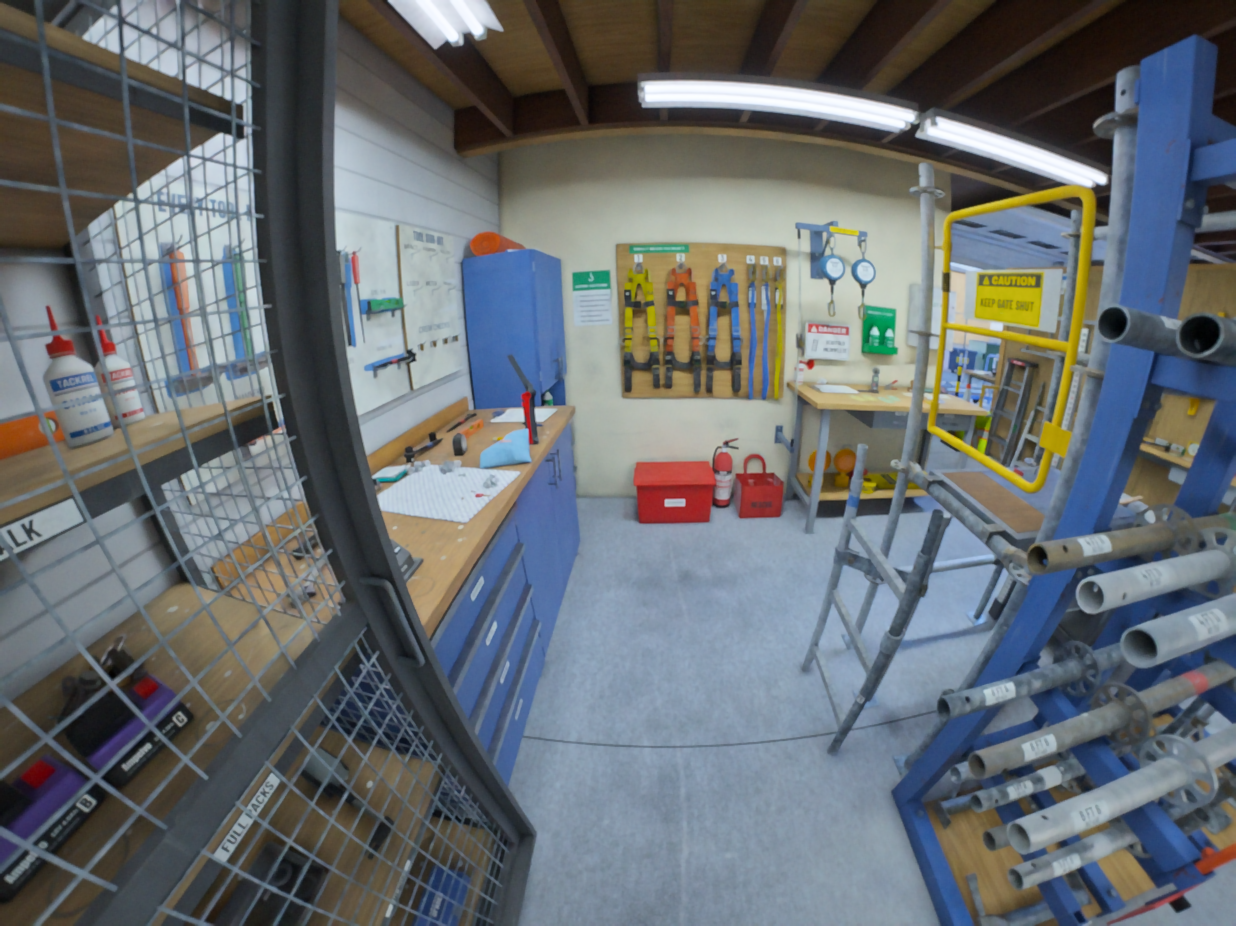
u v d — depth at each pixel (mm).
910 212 2224
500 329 2131
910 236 2294
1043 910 429
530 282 2028
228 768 205
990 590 1507
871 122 1243
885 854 748
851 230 2058
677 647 1758
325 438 408
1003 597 1513
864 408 2202
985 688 516
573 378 2899
